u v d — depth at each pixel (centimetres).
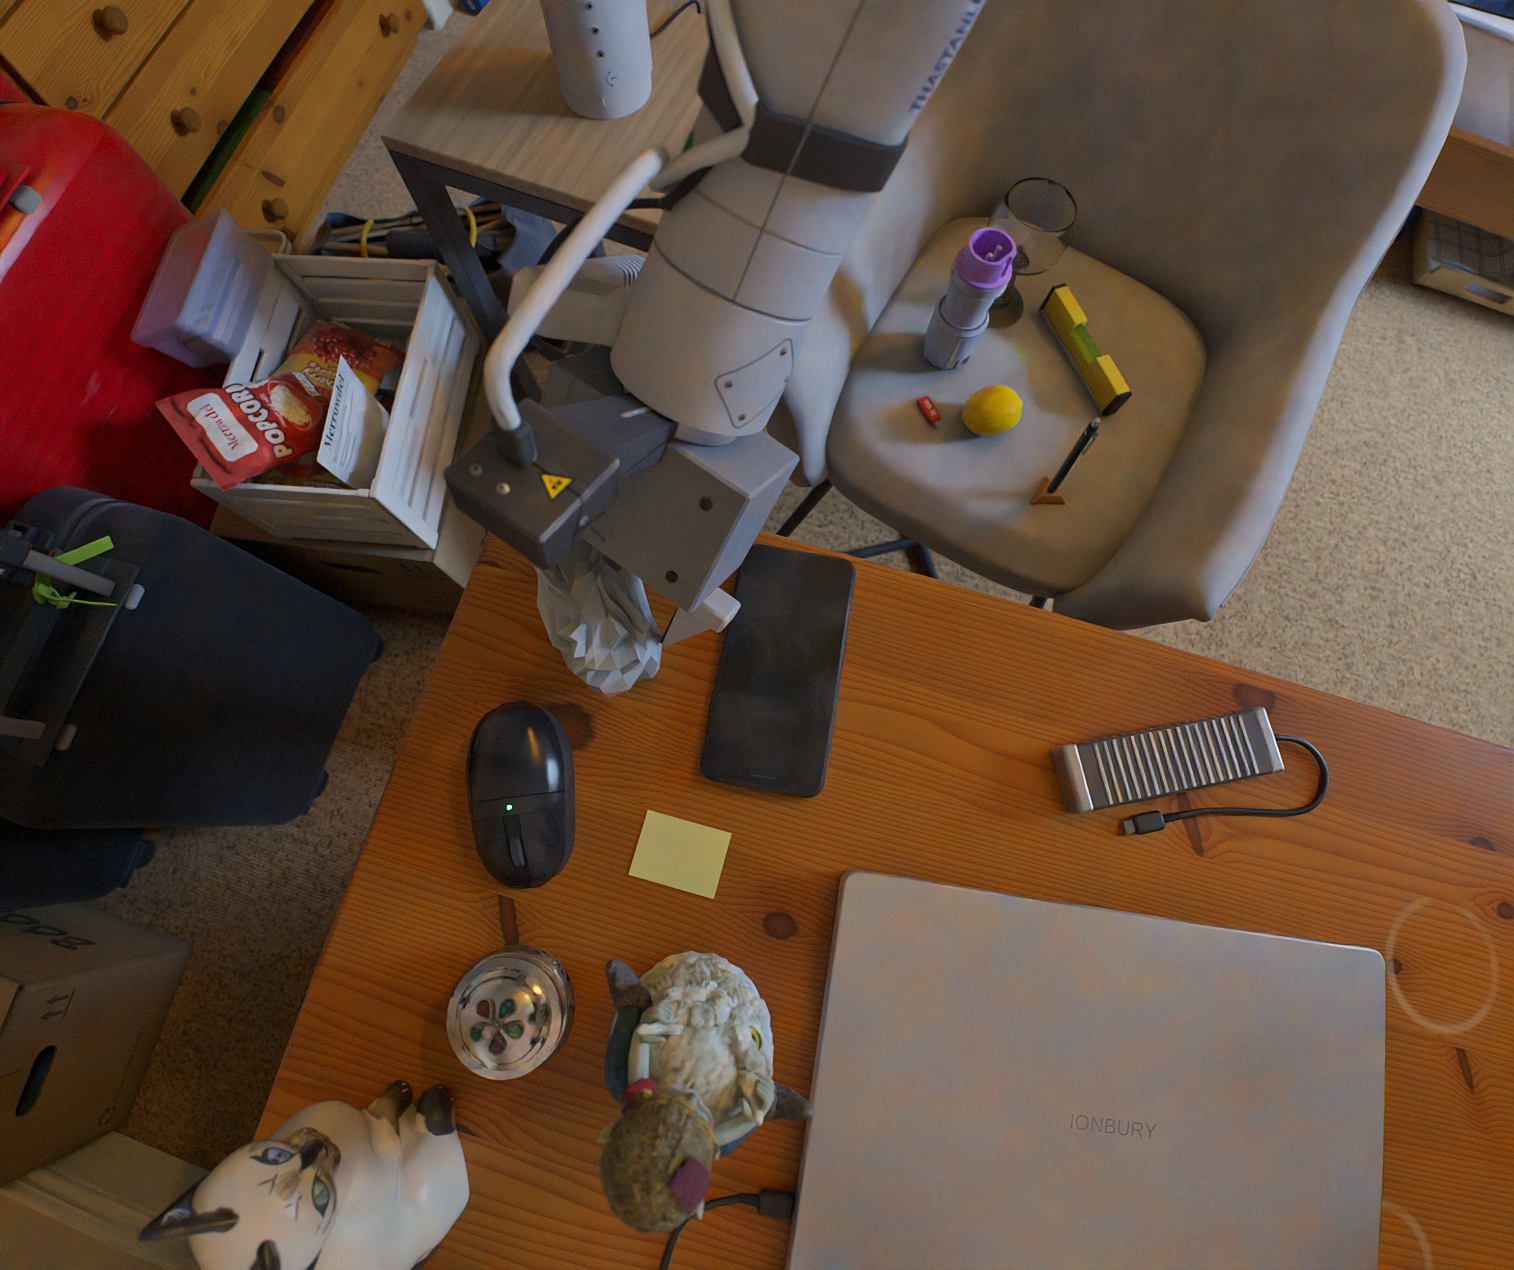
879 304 78.6
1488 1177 35.6
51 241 65.5
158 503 87.5
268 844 109.3
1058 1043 35.5
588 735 40.7
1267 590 124.6
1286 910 39.2
